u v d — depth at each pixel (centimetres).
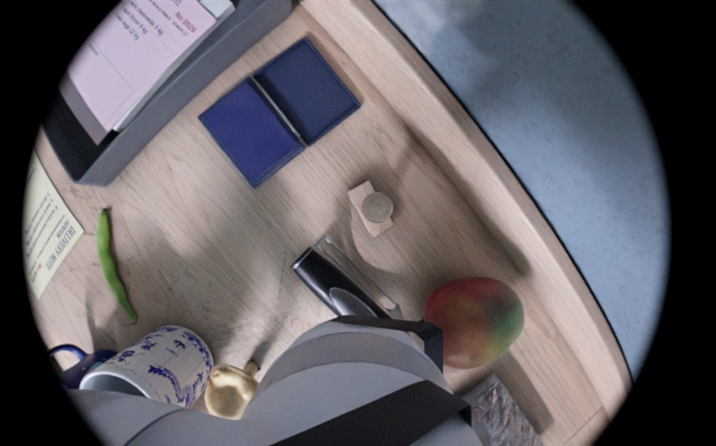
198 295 33.9
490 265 35.4
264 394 7.4
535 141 21.2
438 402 6.1
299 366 8.0
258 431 5.1
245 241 33.8
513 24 15.4
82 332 33.4
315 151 33.5
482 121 25.1
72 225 32.4
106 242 32.3
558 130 18.4
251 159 31.9
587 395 37.5
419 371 8.0
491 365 36.2
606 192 18.1
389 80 29.2
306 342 9.6
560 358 36.7
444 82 25.6
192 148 32.8
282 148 32.0
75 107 30.0
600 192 18.6
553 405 37.2
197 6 30.1
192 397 28.3
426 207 34.5
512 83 19.0
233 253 33.8
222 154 33.0
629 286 21.5
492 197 28.6
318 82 32.9
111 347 33.7
